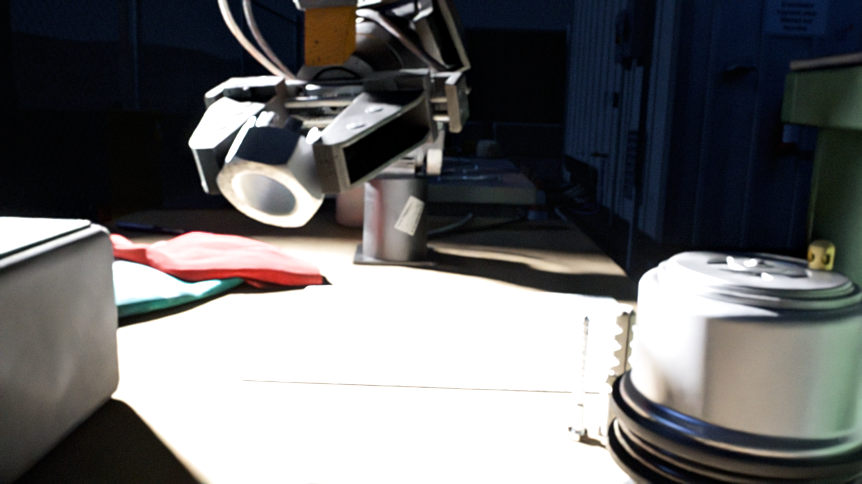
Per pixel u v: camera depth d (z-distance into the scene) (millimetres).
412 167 748
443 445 366
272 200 356
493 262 794
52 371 332
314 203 336
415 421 392
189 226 950
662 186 4498
